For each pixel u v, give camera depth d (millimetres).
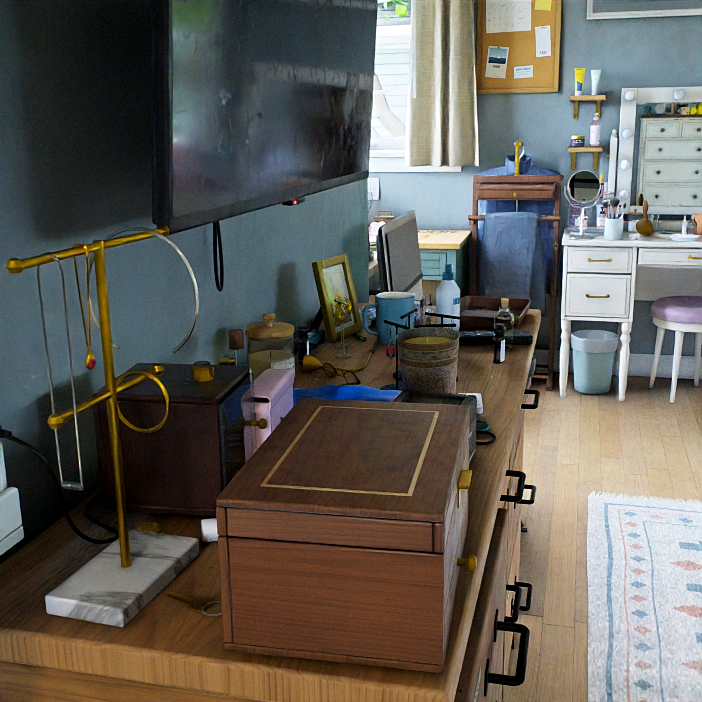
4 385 978
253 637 762
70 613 830
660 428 3826
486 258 4322
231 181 1140
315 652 754
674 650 2232
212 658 769
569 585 2560
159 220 979
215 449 1009
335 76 1547
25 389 1015
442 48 4334
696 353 4337
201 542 980
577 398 4251
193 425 1006
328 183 1582
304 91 1389
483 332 1832
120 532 877
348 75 1628
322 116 1498
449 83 4374
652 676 2130
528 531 2897
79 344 1121
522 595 2511
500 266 4302
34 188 1014
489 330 1930
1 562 987
